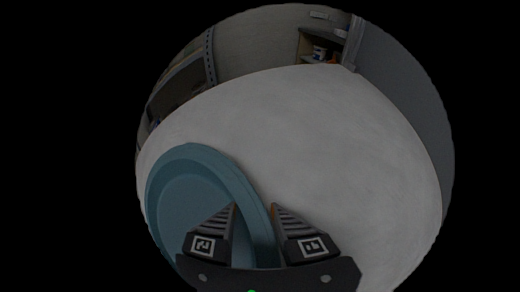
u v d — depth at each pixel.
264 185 0.184
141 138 0.370
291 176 0.194
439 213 0.177
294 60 0.882
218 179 0.146
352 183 0.199
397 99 0.320
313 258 0.074
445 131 0.145
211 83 0.424
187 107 0.241
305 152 0.213
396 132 0.274
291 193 0.183
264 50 0.681
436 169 0.242
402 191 0.201
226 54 0.553
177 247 0.109
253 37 0.531
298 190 0.186
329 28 0.619
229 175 0.141
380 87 0.359
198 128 0.214
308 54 0.851
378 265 0.137
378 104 0.317
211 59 0.318
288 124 0.235
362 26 0.183
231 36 0.429
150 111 0.353
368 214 0.178
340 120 0.256
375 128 0.263
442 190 0.203
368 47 0.276
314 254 0.078
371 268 0.135
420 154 0.260
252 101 0.255
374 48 0.257
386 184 0.204
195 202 0.155
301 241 0.090
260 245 0.115
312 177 0.196
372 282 0.119
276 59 0.803
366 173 0.209
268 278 0.051
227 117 0.231
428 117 0.221
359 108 0.287
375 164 0.220
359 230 0.167
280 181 0.189
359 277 0.051
